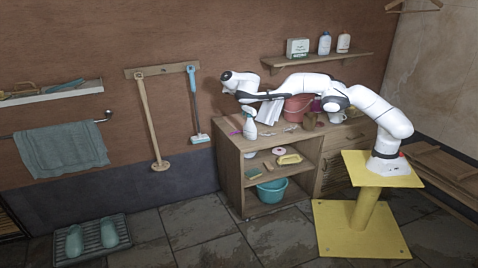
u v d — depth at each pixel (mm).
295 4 1636
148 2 1350
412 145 1956
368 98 1279
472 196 1542
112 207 1938
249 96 1367
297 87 1319
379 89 2302
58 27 1264
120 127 1646
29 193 1648
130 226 1921
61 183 1694
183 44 1524
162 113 1699
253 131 1549
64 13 1244
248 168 1863
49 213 1775
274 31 1680
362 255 1663
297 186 2140
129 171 1832
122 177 1837
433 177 1725
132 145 1739
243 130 1589
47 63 1326
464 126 1769
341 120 1725
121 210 1982
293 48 1655
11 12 1164
